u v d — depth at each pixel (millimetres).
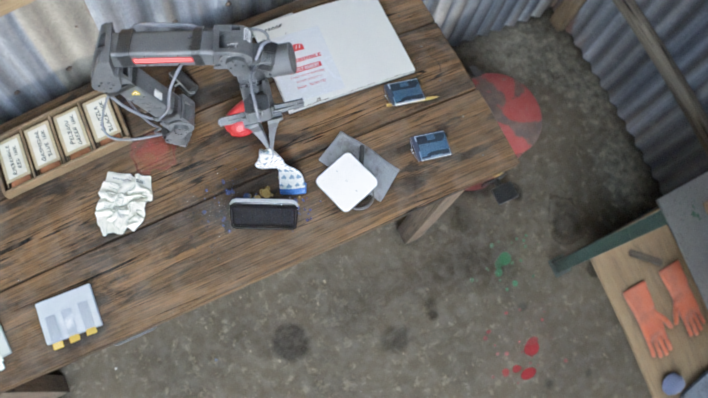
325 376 2170
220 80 1479
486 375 2164
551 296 2223
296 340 2198
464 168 1427
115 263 1384
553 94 2403
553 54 2445
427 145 1435
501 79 1963
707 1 1654
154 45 1034
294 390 2160
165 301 1365
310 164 1430
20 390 1714
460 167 1427
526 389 2150
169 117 1290
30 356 1340
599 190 2312
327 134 1446
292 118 1455
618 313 2001
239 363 2182
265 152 1211
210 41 1042
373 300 2226
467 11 2192
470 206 2299
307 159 1433
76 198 1418
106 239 1396
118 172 1430
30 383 1817
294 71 1114
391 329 2203
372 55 1475
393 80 1476
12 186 1414
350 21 1496
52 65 1485
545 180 2321
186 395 2159
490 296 2225
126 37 1031
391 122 1462
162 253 1388
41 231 1401
